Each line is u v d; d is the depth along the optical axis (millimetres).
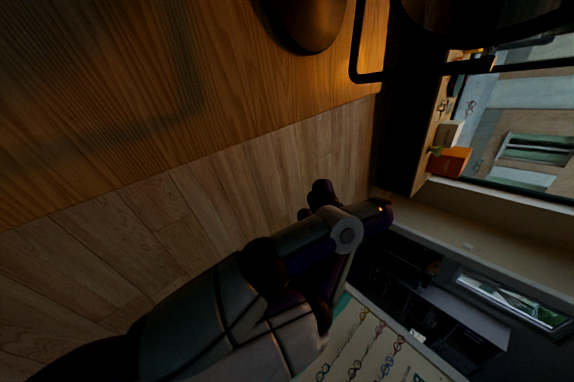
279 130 1153
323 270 78
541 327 2233
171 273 1013
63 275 721
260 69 222
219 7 176
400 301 3558
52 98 132
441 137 1849
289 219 1531
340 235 70
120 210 768
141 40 151
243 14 191
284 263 64
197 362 51
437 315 3098
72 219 683
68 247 703
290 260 64
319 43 249
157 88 167
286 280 65
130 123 164
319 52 257
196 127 199
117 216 768
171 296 62
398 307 3486
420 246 2846
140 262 889
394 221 2364
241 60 205
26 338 714
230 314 55
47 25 121
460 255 1865
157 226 883
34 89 126
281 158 1243
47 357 779
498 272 1672
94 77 141
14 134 127
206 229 1059
